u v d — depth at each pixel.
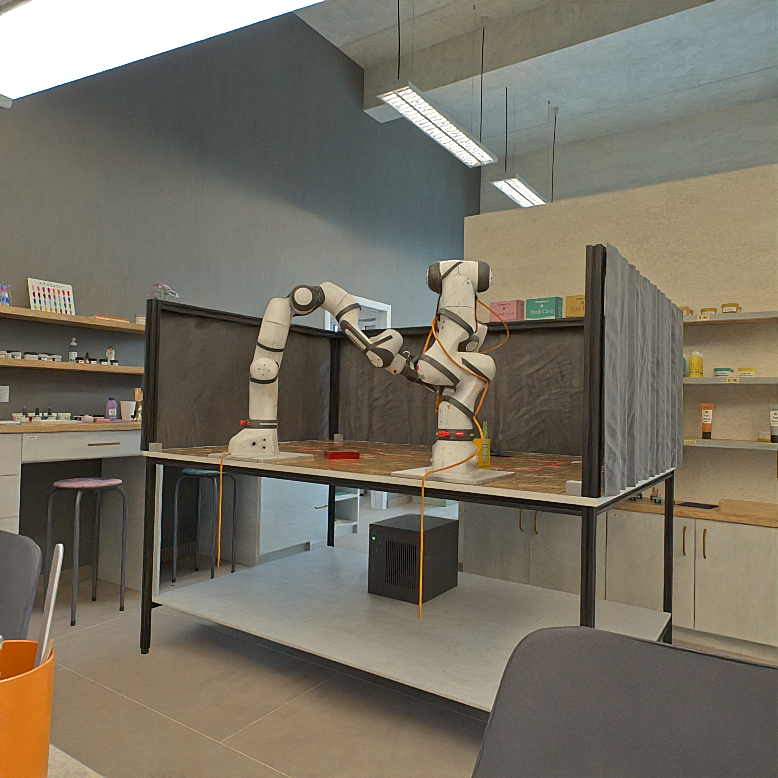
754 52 5.468
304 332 3.403
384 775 1.785
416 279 6.720
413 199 6.649
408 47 5.492
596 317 1.561
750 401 3.007
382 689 2.315
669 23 4.447
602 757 0.582
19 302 3.284
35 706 0.449
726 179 3.093
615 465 1.601
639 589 2.942
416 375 2.515
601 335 1.576
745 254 3.037
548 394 2.960
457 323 1.904
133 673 2.404
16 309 3.083
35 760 0.451
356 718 2.100
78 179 3.547
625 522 2.985
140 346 3.890
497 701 0.624
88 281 3.601
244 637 2.788
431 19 5.088
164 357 2.711
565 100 6.373
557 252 3.568
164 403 2.713
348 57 5.661
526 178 7.705
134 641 2.717
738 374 2.882
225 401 3.003
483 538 3.403
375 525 2.738
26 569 0.909
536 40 4.904
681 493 3.167
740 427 3.028
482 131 7.131
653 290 2.060
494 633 2.303
